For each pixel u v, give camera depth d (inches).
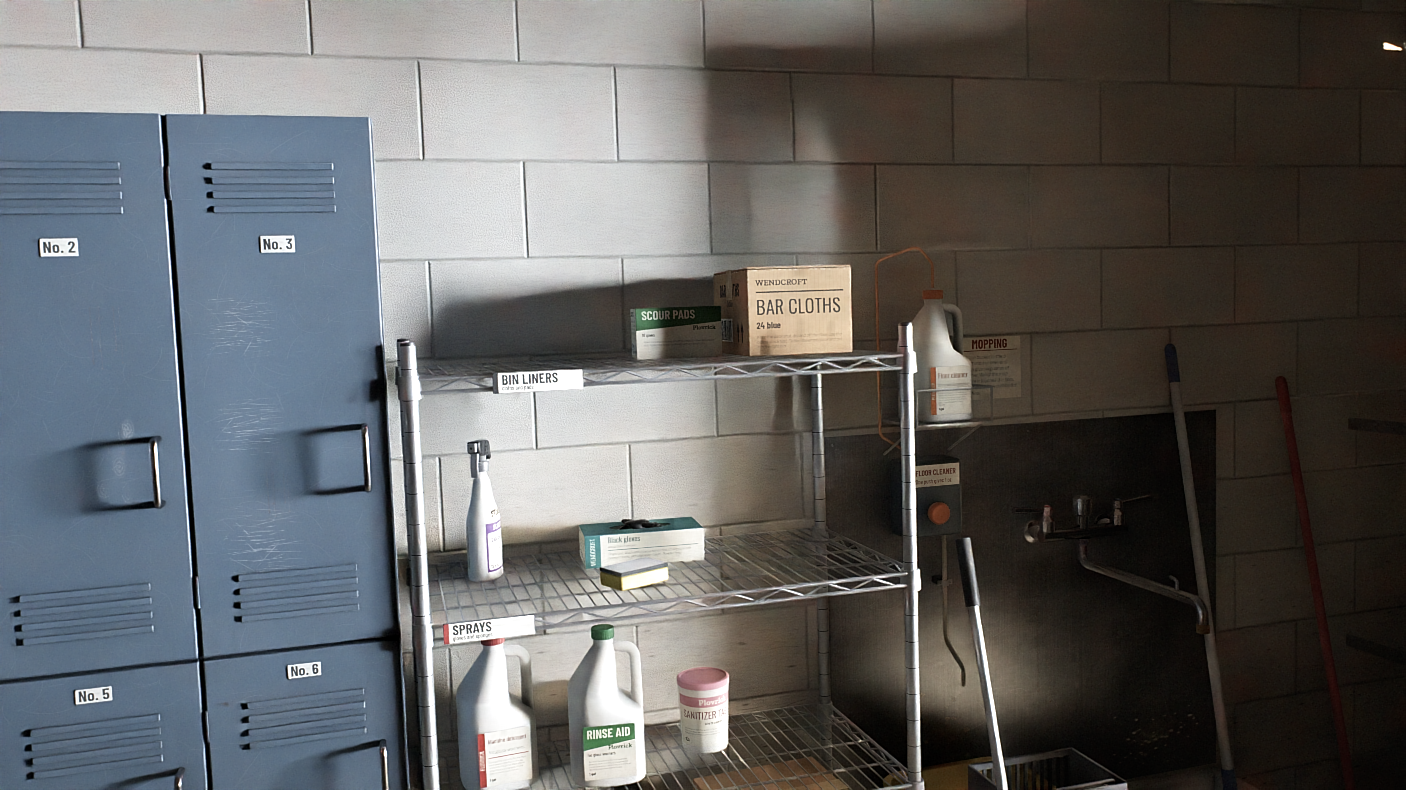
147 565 65.02
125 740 65.26
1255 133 108.63
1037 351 102.97
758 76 93.39
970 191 99.90
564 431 90.44
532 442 89.73
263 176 65.54
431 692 69.68
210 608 66.17
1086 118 102.95
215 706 66.60
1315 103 110.53
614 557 83.53
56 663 63.94
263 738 67.52
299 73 82.89
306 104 83.17
